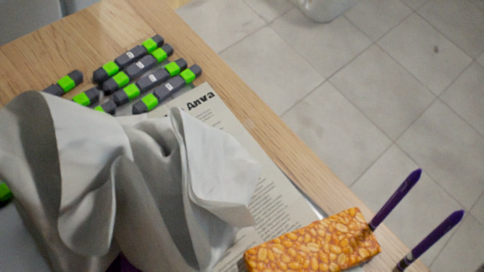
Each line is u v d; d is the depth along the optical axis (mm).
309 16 1980
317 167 462
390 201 390
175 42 512
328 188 452
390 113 1795
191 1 1901
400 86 1885
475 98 1937
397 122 1778
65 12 653
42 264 362
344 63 1890
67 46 479
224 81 497
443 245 1531
